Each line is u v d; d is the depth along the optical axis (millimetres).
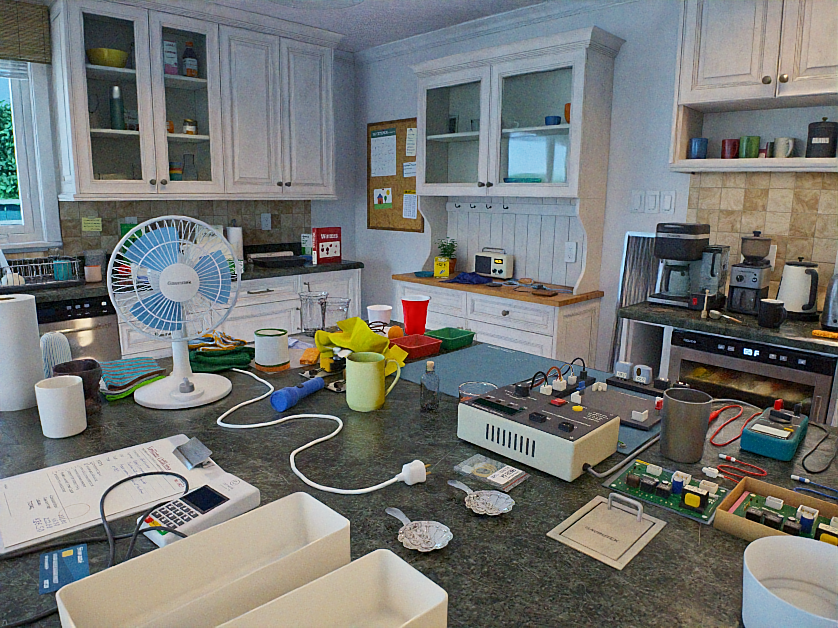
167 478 862
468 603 611
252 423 1096
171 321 1141
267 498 823
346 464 935
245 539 650
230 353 1492
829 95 1992
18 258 2922
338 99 4220
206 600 509
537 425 918
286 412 1156
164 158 3070
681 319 2146
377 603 596
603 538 729
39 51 2773
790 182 2345
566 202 3137
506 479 870
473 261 3683
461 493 847
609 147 2923
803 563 601
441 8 3152
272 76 3443
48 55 2805
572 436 876
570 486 870
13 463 901
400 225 4137
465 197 3655
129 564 552
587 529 750
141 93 2926
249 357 1509
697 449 938
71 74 2676
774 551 606
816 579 594
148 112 2971
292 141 3629
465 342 1688
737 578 647
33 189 2979
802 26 1999
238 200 3777
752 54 2134
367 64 4164
